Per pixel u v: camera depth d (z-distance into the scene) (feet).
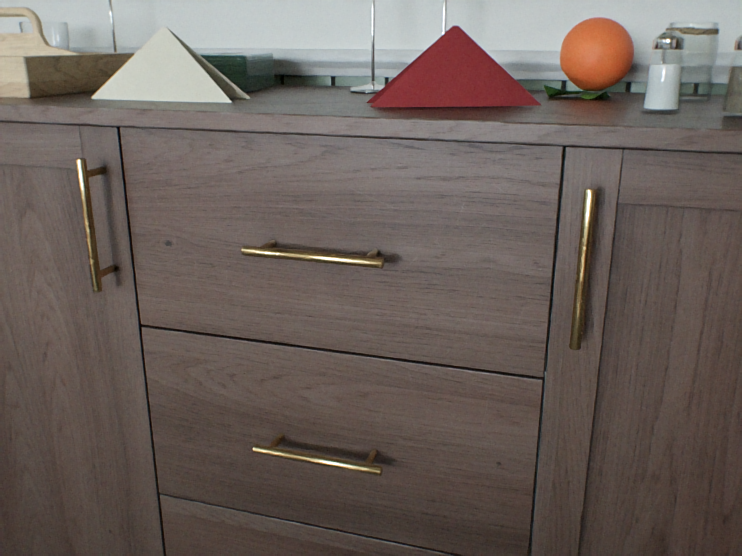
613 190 2.362
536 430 2.708
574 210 2.419
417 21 3.882
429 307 2.684
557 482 2.749
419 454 2.894
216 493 3.279
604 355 2.568
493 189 2.478
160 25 4.332
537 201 2.446
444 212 2.555
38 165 3.015
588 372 2.578
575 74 3.200
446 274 2.624
